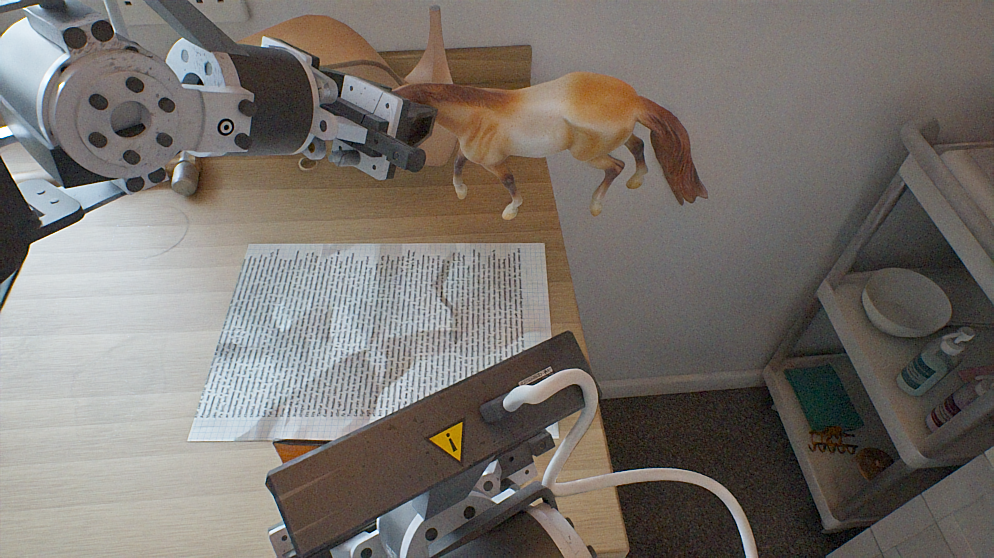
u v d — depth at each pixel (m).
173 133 0.273
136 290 0.598
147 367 0.547
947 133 0.968
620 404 1.522
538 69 0.812
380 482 0.215
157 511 0.472
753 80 0.857
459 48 0.773
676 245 1.119
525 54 0.776
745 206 1.055
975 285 1.156
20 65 0.246
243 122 0.297
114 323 0.575
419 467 0.221
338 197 0.677
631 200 1.018
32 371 0.545
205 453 0.500
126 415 0.520
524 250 0.631
